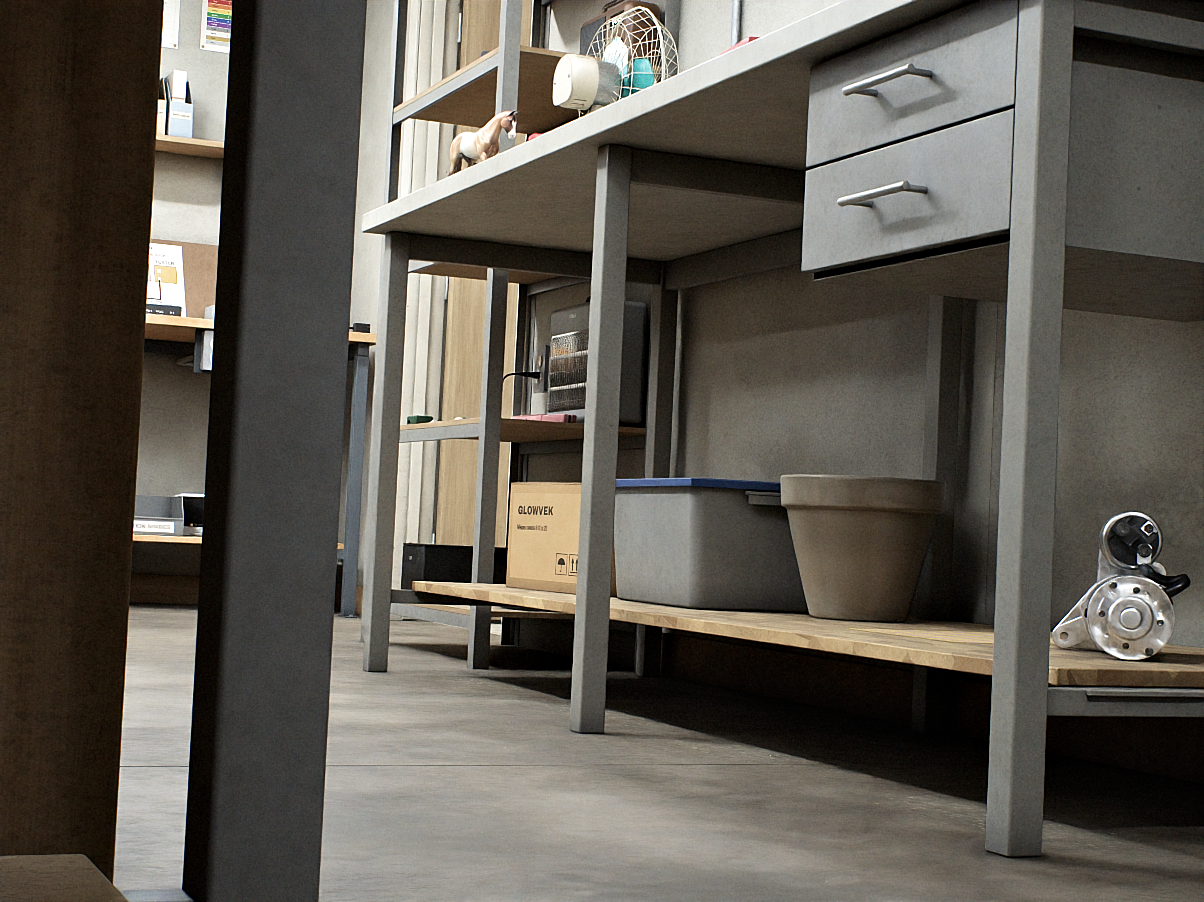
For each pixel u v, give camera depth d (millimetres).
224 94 6350
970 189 2007
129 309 759
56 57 749
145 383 6232
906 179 2121
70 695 747
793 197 3002
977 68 2009
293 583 669
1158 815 2239
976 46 2013
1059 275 1909
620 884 1630
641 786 2274
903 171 2128
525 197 3375
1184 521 2651
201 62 6321
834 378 3530
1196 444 2638
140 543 6217
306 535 671
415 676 3747
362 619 4736
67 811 746
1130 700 1945
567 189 3276
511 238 3860
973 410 3122
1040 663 1892
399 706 3119
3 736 737
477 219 3642
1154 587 2147
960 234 2019
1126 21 1957
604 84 3806
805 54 2292
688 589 3050
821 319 3586
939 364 3096
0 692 737
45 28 748
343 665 3941
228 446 664
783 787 2329
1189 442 2651
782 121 2664
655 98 2629
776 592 3085
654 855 1789
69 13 751
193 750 685
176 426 6269
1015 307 1916
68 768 747
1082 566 2846
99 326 754
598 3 4650
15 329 741
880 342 3394
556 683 3744
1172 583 2168
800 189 3007
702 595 3039
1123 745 2720
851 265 2330
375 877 1610
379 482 3812
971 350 3138
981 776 2542
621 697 3496
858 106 2224
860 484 2844
